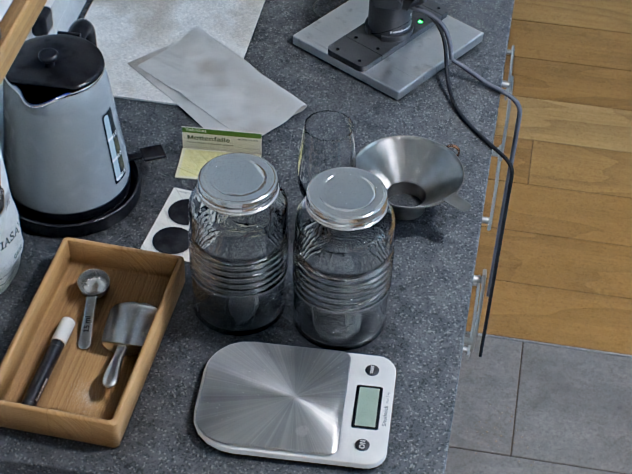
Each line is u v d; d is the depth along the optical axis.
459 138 1.982
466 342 1.985
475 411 2.786
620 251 3.116
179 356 1.684
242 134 1.921
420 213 1.864
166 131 1.975
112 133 1.778
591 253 3.109
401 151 1.882
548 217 3.187
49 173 1.761
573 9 3.761
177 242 1.816
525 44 3.645
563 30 3.693
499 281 3.041
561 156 3.337
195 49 2.092
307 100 2.032
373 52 2.072
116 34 2.124
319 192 1.580
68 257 1.769
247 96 2.027
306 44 2.103
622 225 3.175
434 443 1.603
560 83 3.534
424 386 1.662
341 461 1.565
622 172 3.303
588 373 2.864
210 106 2.006
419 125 1.999
